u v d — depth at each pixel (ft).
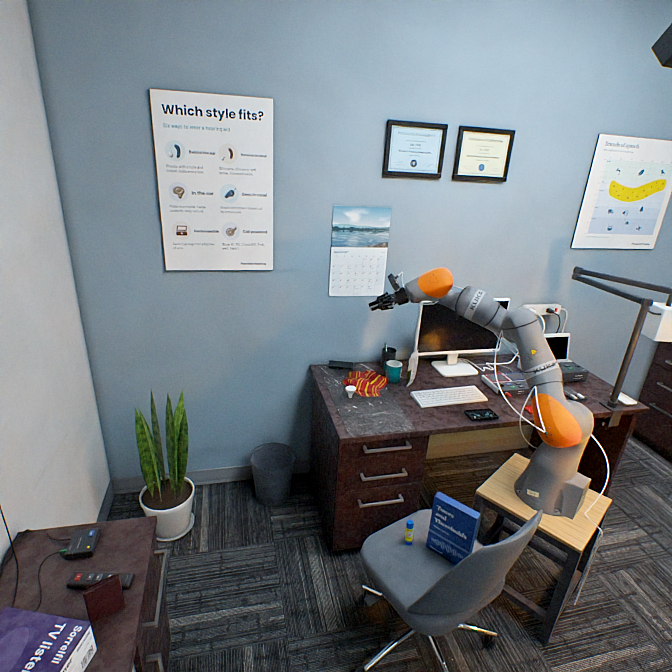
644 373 10.136
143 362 7.263
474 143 7.109
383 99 6.559
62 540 4.350
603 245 8.446
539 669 5.610
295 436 8.538
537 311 8.594
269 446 8.314
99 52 5.556
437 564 5.201
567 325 9.049
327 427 6.932
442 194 7.344
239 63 5.958
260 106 6.184
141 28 5.561
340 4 5.963
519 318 5.680
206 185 6.417
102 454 7.547
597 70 7.137
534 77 6.947
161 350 7.256
